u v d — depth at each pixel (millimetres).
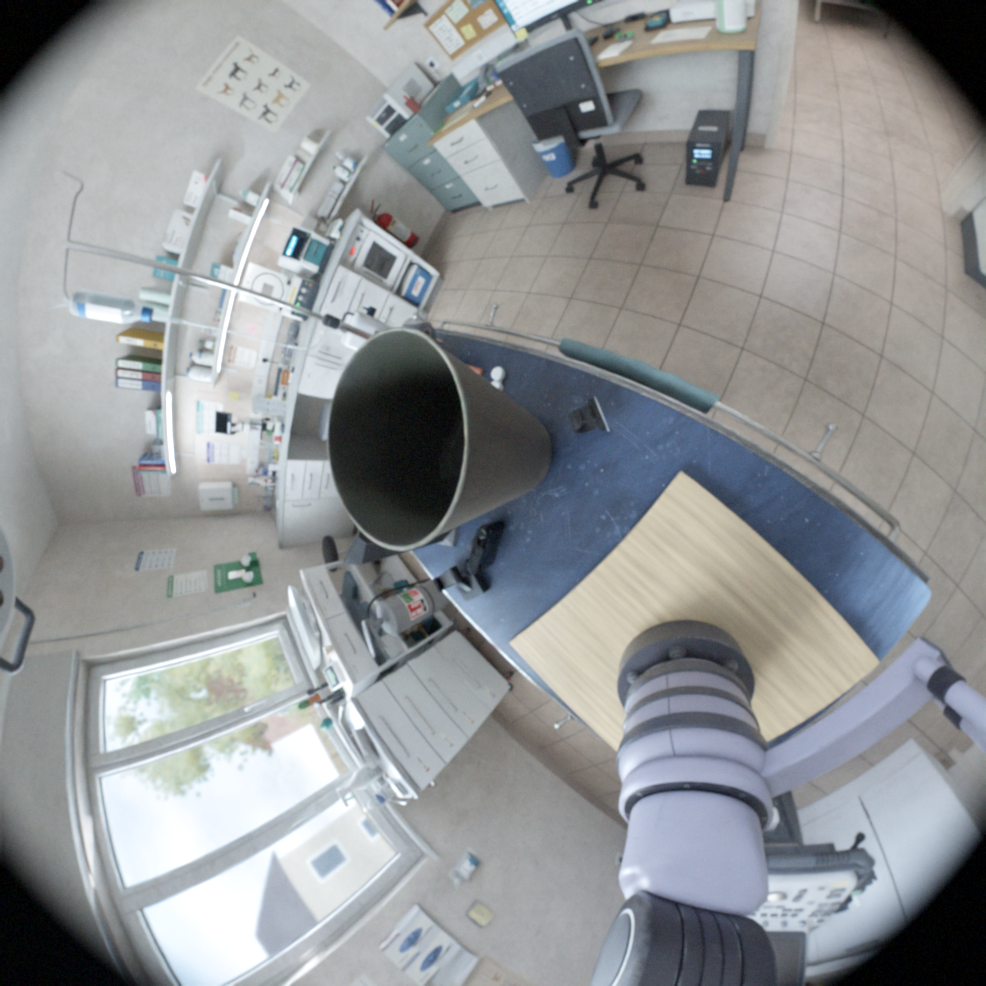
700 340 719
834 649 108
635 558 303
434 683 983
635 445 318
